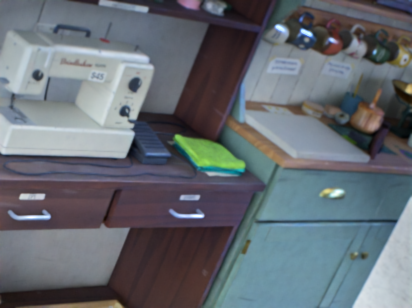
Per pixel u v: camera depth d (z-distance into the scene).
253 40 2.818
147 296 3.256
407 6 3.098
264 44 3.104
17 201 2.377
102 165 2.547
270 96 3.271
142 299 3.277
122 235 3.328
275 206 2.971
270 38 2.960
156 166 2.678
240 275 3.076
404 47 3.370
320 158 2.954
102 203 2.542
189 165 2.760
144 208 2.642
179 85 3.050
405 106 3.735
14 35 2.322
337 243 3.290
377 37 3.281
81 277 3.343
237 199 2.836
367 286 1.262
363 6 2.933
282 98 3.311
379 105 3.637
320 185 3.035
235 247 3.032
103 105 2.519
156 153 2.654
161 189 2.614
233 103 3.007
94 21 2.720
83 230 3.210
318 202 3.083
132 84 2.489
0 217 2.378
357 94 3.523
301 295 3.360
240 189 2.796
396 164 3.209
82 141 2.504
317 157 2.938
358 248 3.372
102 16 2.724
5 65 2.351
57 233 3.153
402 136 3.510
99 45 2.441
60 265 3.250
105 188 2.497
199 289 3.067
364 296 1.267
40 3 2.585
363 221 3.323
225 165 2.776
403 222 1.212
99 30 2.749
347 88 3.475
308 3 3.098
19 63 2.305
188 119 3.052
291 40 3.101
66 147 2.487
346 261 3.379
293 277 3.264
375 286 1.252
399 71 3.580
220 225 2.866
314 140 3.029
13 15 2.563
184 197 2.703
